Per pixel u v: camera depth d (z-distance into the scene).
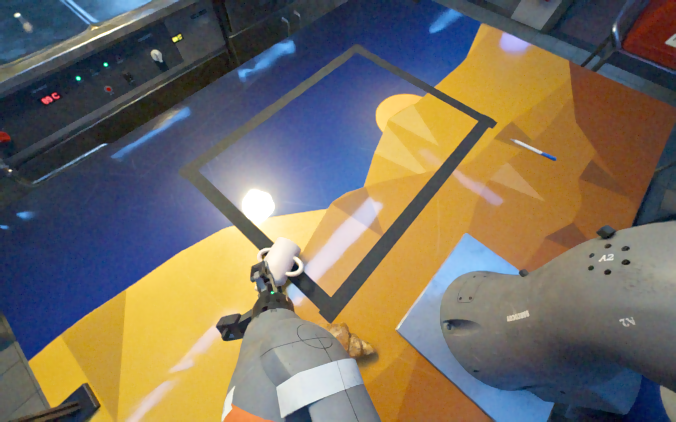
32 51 0.852
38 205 0.680
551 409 0.487
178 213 0.673
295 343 0.258
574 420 0.993
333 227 0.660
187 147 0.768
